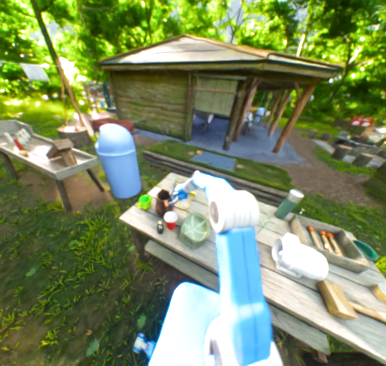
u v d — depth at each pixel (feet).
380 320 1.822
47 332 2.839
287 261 2.017
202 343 1.122
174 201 2.379
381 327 1.761
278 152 14.671
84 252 4.165
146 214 2.915
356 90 46.934
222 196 0.927
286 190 6.438
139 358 2.690
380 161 16.331
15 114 16.735
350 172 12.287
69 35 74.683
